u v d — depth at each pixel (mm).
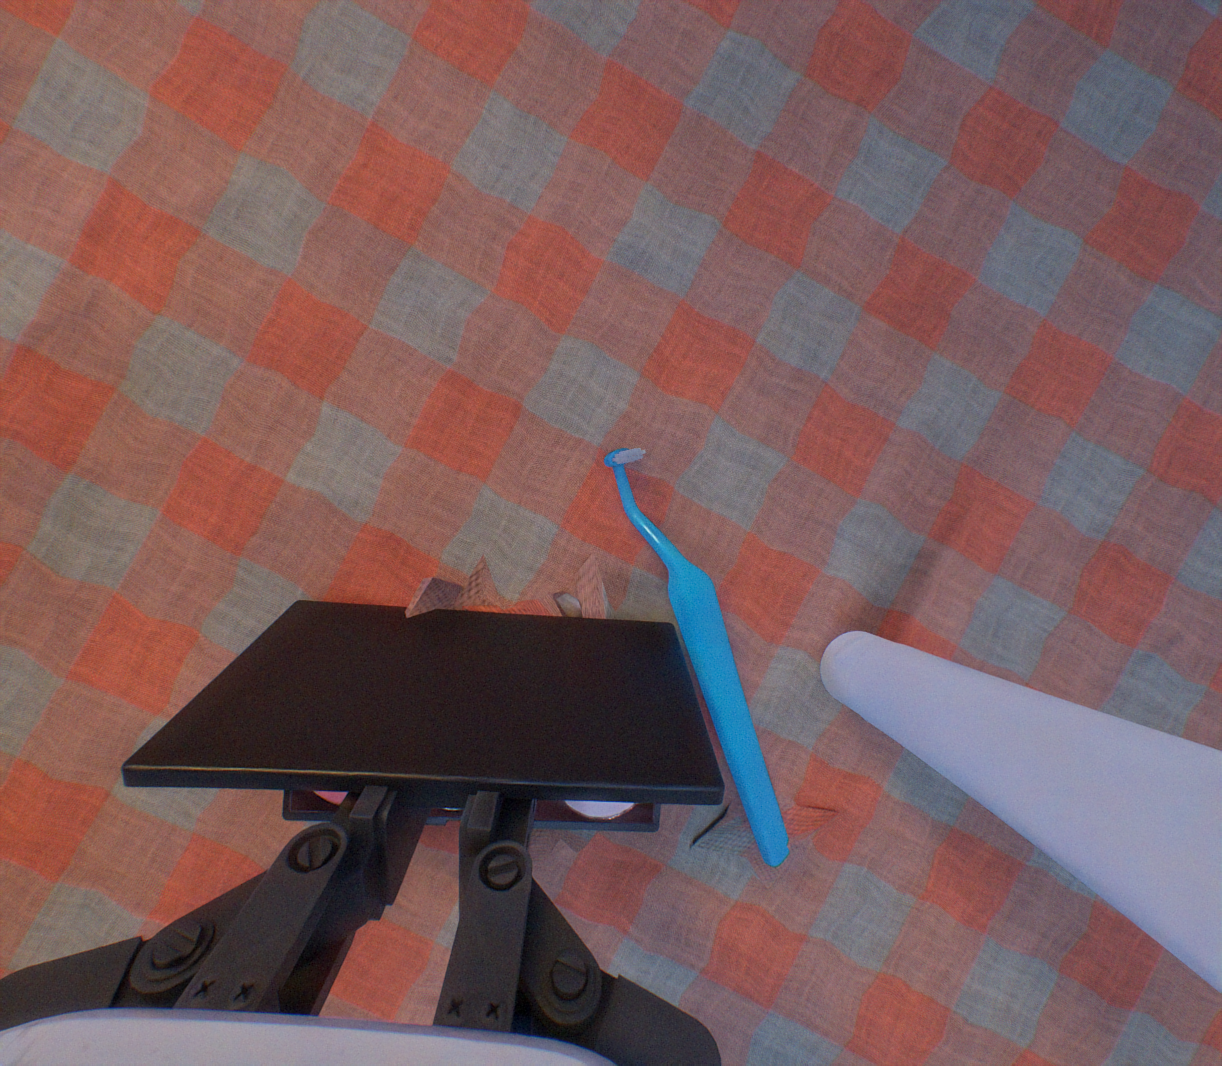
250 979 81
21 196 178
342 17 183
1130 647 206
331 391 185
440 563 188
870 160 195
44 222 178
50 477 180
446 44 185
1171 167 203
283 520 185
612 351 191
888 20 195
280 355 183
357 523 186
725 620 195
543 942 94
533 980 89
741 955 198
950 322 199
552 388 189
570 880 194
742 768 182
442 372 187
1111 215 202
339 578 186
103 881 183
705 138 191
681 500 193
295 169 183
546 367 189
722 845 192
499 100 187
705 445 192
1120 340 203
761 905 198
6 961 182
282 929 88
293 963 87
